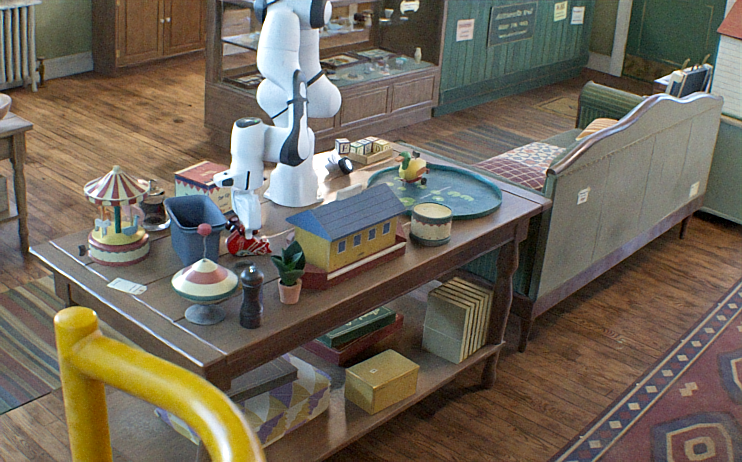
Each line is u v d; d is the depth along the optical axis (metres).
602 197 3.662
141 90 6.449
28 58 6.229
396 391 2.930
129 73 6.787
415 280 2.737
